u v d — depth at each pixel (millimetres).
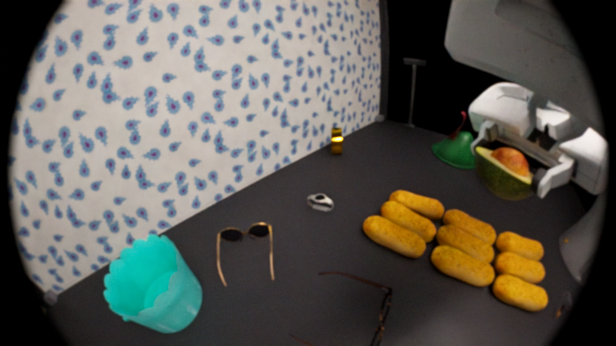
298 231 496
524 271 236
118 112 324
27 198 158
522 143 139
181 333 259
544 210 386
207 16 381
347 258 415
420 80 1022
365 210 540
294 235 486
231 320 299
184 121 461
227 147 584
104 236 359
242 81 537
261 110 622
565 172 74
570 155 71
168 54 361
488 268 270
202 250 449
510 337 163
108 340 189
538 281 210
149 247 339
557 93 52
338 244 451
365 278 366
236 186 656
